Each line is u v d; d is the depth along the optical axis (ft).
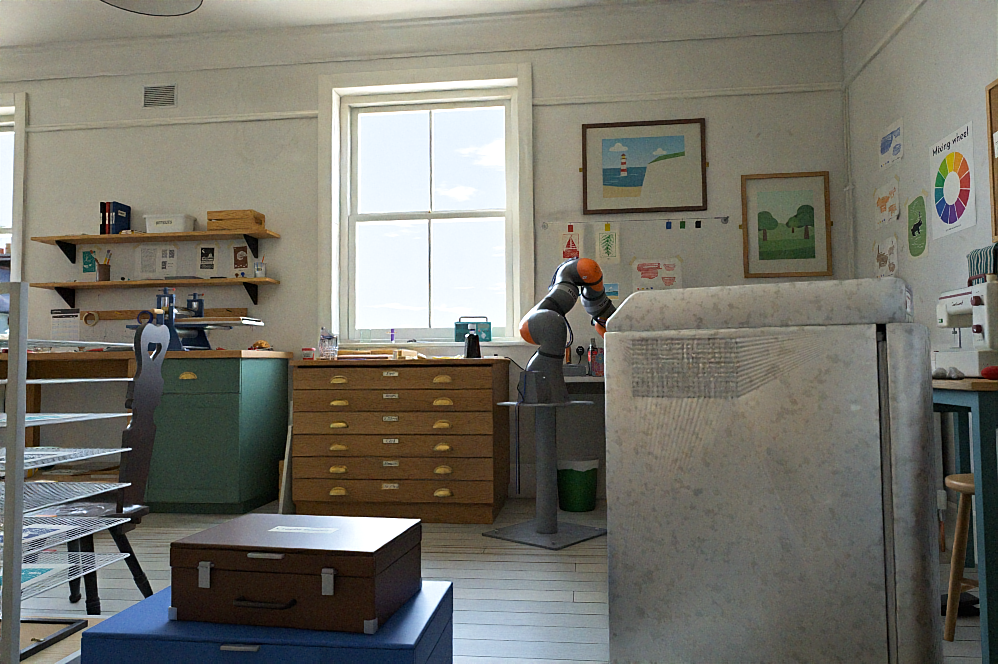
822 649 4.661
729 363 4.999
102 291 15.603
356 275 15.450
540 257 14.504
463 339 14.604
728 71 14.242
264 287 15.168
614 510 5.329
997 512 6.104
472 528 11.606
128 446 7.325
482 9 14.169
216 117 15.427
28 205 15.915
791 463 4.792
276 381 14.265
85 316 15.423
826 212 13.818
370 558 4.879
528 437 14.355
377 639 4.773
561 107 14.604
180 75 15.635
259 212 15.264
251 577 5.051
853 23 13.432
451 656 5.922
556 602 7.958
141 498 7.708
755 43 14.206
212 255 15.336
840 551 4.637
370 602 4.867
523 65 14.671
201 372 12.867
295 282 15.093
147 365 7.524
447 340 15.064
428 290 15.226
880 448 4.563
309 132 15.219
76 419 5.728
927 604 4.476
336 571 4.906
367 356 12.683
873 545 4.554
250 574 5.054
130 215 15.512
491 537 10.964
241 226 14.645
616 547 5.310
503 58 14.798
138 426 7.479
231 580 5.081
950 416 10.050
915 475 4.498
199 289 15.339
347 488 12.106
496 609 7.747
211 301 15.294
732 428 4.972
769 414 4.867
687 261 14.155
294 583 4.983
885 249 12.137
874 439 4.576
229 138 15.428
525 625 7.265
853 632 4.585
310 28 14.771
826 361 4.721
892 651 4.531
